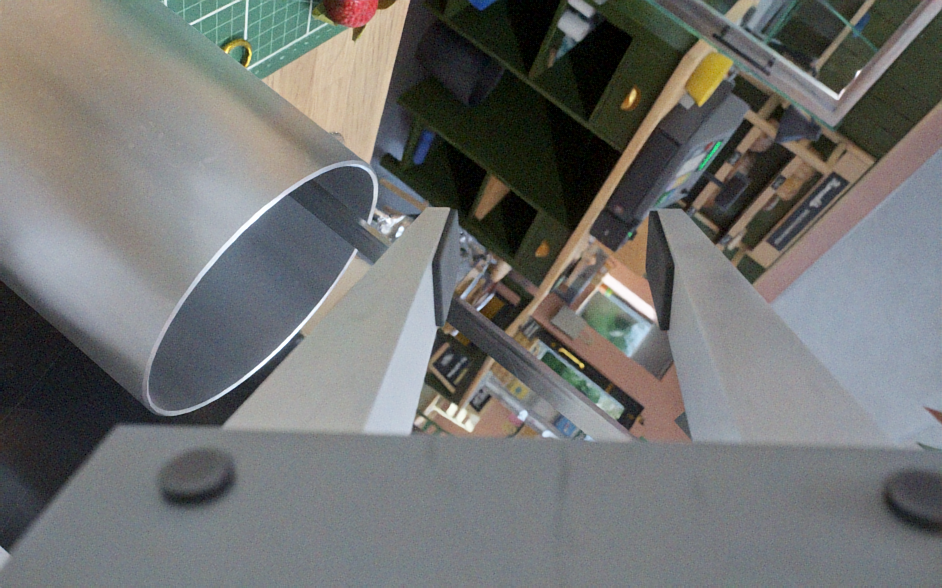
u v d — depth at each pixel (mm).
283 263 312
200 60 241
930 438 6515
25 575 59
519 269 3280
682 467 68
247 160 220
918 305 6854
